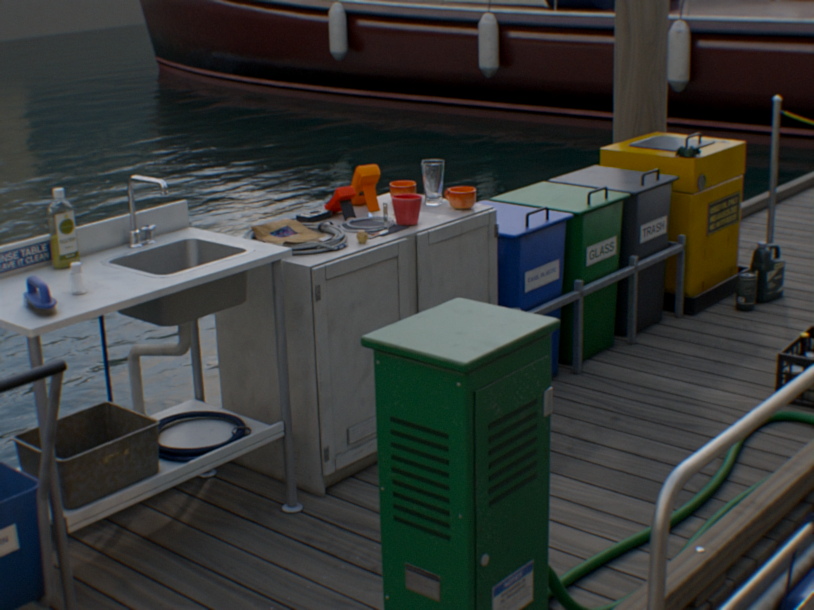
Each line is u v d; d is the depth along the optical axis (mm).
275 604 3402
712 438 4388
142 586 3510
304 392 3964
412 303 4229
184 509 3980
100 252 3726
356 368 4040
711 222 5814
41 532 2833
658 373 5031
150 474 3551
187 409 4045
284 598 3431
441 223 4277
